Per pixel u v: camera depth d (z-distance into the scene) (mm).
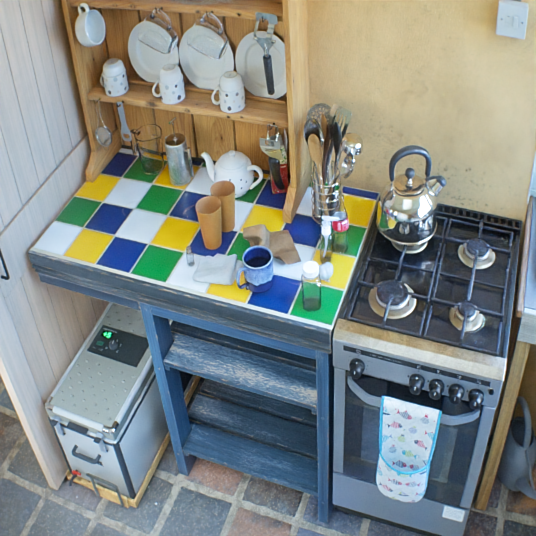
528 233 2104
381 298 1957
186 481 2695
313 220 2251
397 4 1931
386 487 2077
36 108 2208
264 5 1981
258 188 2393
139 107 2501
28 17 2076
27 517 2597
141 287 2105
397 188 2065
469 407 1888
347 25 2030
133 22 2294
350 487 2326
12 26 2012
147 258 2176
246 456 2556
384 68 2066
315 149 2112
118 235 2268
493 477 2366
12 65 2050
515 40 1851
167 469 2736
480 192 2180
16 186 2179
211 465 2739
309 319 1949
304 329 1936
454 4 1864
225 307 2009
